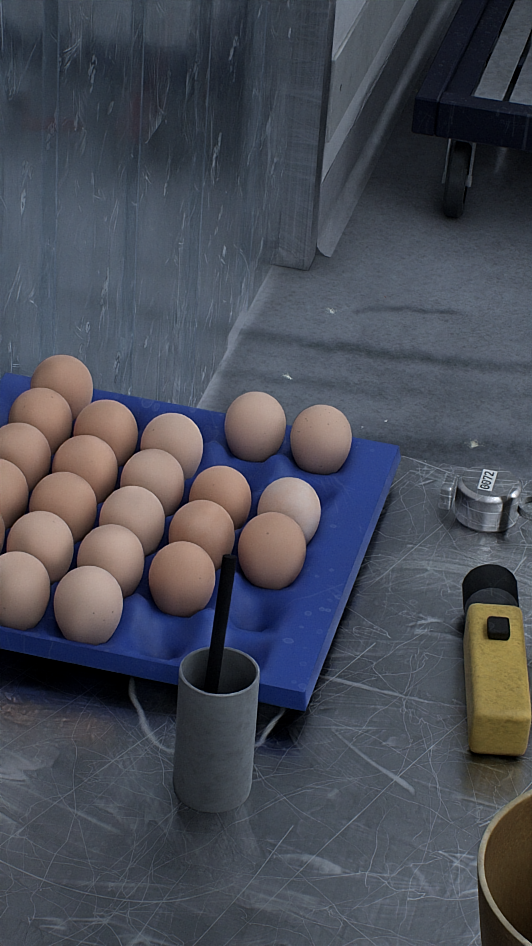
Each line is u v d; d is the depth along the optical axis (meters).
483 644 1.520
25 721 1.486
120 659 1.505
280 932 1.347
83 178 4.051
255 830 1.416
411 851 1.409
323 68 3.640
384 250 3.903
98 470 1.630
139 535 1.584
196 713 1.389
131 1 4.185
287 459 1.692
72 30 4.563
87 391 1.726
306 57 3.637
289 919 1.356
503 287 3.823
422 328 3.698
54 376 1.715
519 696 1.479
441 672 1.552
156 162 4.118
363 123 4.106
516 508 1.686
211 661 1.406
